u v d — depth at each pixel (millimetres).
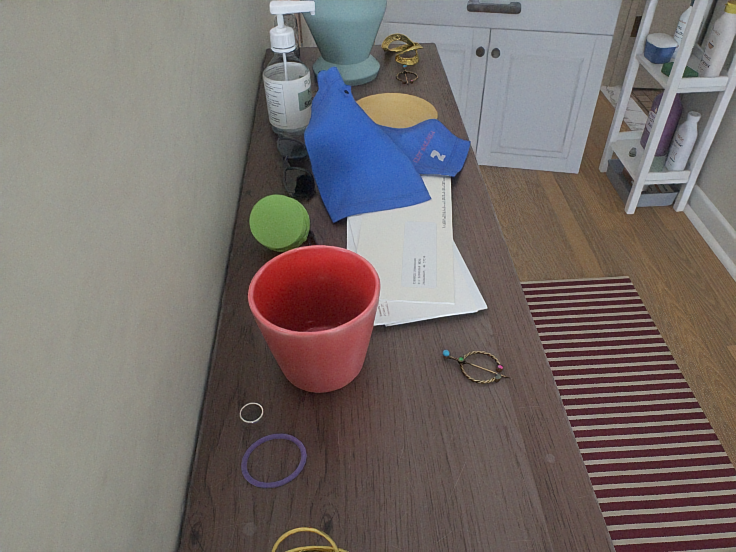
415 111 890
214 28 675
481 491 461
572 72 1976
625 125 2489
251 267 654
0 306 237
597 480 1317
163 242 449
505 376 540
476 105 2115
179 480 459
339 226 707
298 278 541
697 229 1970
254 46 987
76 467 293
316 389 523
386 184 736
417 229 680
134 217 391
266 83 815
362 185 736
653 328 1646
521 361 554
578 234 1961
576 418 1435
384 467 476
